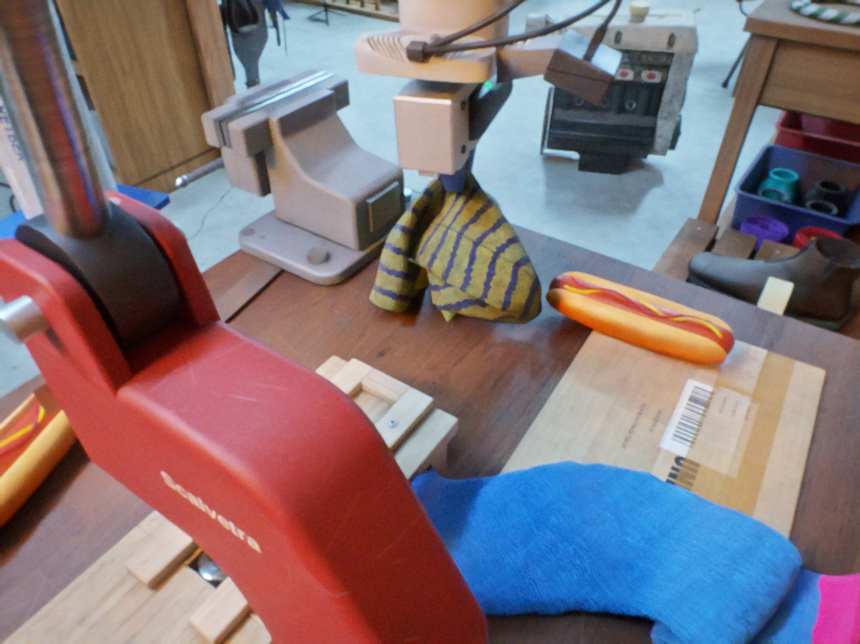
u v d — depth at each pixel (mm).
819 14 1238
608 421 449
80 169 165
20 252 178
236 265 600
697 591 328
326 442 178
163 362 194
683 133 2901
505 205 2426
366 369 406
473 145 463
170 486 208
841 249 1137
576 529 370
